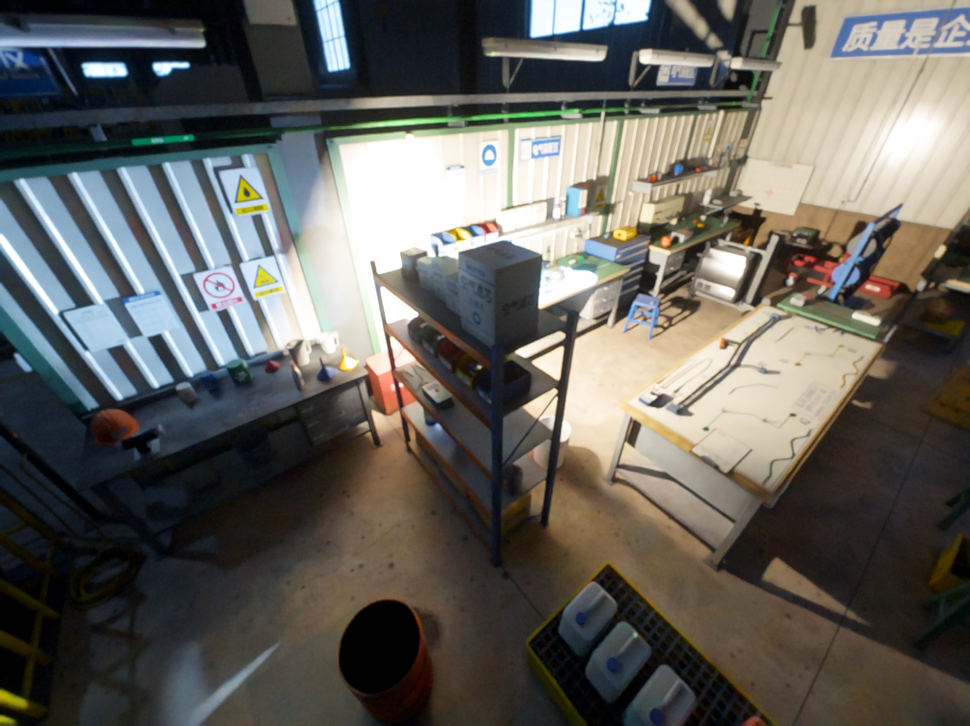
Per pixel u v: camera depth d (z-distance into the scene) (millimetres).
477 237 3657
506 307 1550
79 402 2533
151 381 2749
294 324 3228
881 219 3540
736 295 5186
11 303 2137
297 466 3059
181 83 3913
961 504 2575
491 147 3585
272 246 2838
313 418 2888
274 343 3197
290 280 3043
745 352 3076
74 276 2253
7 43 1430
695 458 2321
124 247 2335
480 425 2332
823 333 3291
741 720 1670
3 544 2177
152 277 2490
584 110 3919
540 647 2123
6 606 2245
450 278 1846
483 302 1564
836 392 2652
